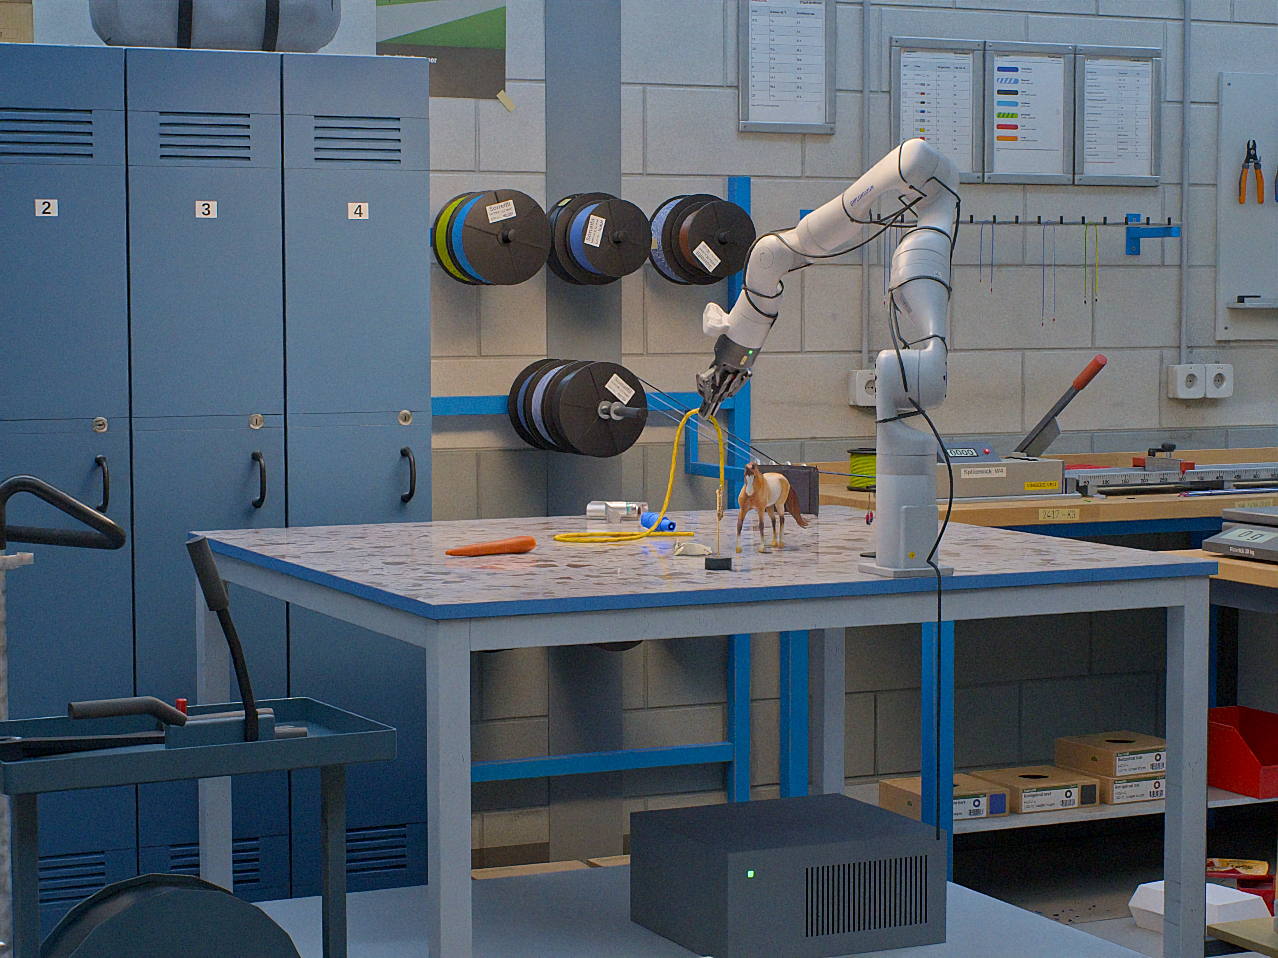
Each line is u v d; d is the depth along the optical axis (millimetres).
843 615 4004
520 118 5830
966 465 5621
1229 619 6718
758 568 4185
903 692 6331
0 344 4874
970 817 5777
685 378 6038
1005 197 6362
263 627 5118
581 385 5520
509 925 4696
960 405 6347
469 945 3780
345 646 5190
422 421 5227
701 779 6120
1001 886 6051
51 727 3455
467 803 3765
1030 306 6411
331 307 5134
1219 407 6664
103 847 5014
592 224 5621
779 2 6071
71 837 4988
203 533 4803
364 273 5157
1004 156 6348
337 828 3417
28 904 3227
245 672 3278
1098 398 6510
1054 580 4149
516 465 5878
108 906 3380
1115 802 5938
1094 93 6443
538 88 5843
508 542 4407
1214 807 6626
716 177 6038
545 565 4237
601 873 5113
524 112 5833
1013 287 6387
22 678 4930
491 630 3763
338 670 5187
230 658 5095
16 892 3231
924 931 4544
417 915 4773
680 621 3889
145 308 4982
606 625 3839
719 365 4605
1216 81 6596
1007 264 6376
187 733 3257
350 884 5226
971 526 4913
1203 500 5718
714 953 4429
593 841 6010
